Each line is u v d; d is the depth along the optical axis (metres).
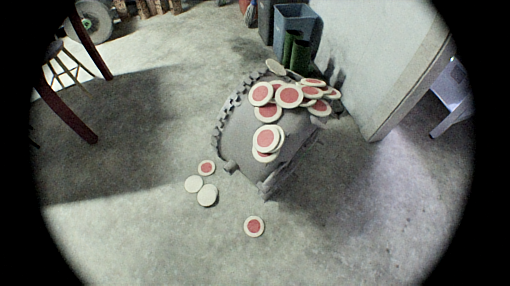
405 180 1.095
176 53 1.766
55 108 0.903
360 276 0.829
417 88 0.840
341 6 1.188
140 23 2.135
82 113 1.363
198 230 0.947
